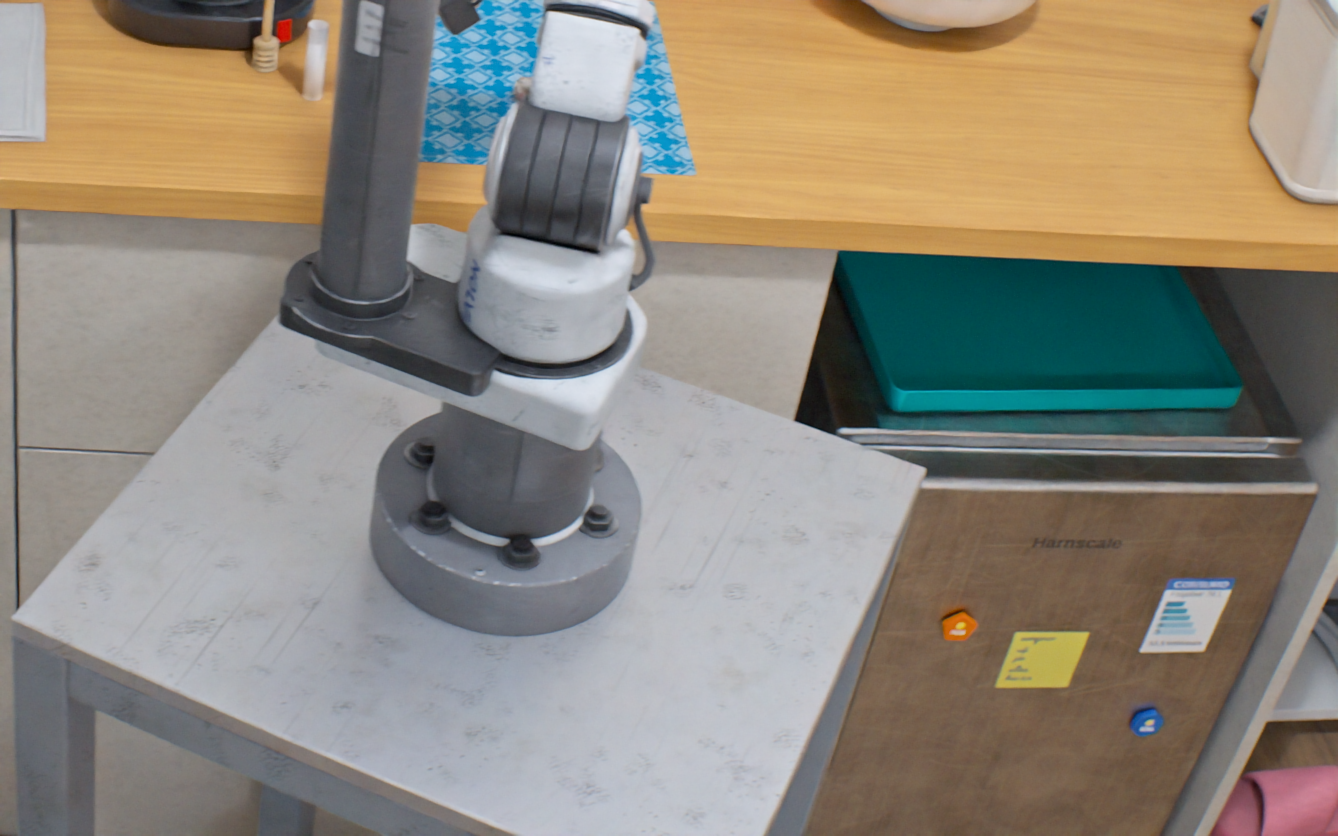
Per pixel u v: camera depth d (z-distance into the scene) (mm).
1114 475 1994
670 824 1278
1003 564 2030
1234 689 2272
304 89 1872
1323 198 1881
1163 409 2068
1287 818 2405
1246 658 2251
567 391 1305
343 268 1316
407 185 1290
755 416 1588
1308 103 1850
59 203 1760
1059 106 1981
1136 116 1980
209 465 1496
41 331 1857
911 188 1849
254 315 1856
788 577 1456
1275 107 1917
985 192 1855
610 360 1328
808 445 1567
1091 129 1954
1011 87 1999
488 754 1311
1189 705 2164
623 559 1406
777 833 1744
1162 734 2187
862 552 1482
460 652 1378
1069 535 2013
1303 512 2016
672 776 1308
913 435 2018
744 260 1846
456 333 1326
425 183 1791
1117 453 2038
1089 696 2145
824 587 1451
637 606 1424
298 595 1405
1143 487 1989
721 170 1845
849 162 1873
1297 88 1871
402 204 1296
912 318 2150
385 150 1266
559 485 1374
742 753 1327
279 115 1851
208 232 1807
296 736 1310
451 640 1385
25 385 1889
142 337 1865
